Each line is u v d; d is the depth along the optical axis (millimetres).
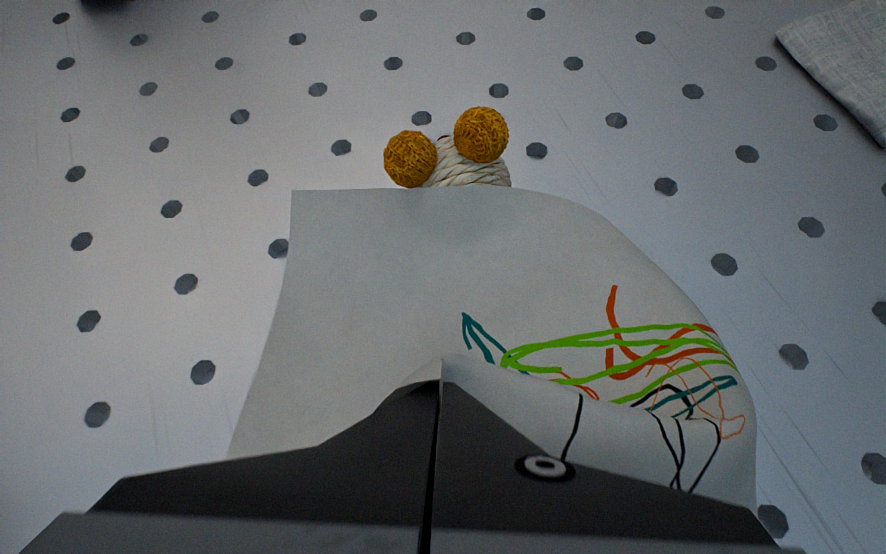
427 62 303
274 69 309
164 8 342
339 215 235
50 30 340
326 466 62
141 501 54
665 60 291
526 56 300
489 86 291
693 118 271
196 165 280
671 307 176
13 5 354
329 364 223
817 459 196
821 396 206
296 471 61
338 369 221
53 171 285
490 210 208
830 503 189
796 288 226
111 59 323
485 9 320
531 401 118
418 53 307
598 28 306
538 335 185
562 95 285
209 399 222
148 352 234
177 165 281
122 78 315
